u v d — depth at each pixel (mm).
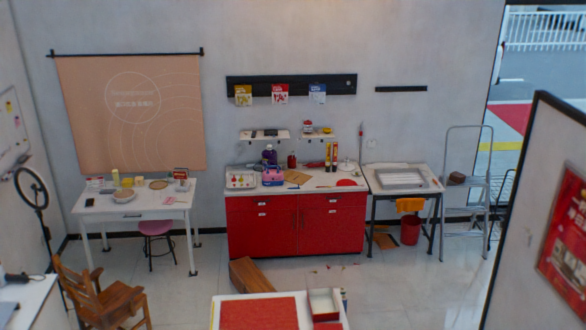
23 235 4041
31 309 2905
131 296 3515
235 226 4467
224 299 2992
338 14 4219
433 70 4528
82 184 4733
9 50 3917
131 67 4195
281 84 4391
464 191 5170
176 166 4659
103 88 4254
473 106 4731
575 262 2454
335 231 4593
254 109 4543
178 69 4239
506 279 3164
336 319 2830
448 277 4516
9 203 3831
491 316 3388
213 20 4148
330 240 4635
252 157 4766
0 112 3720
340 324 2771
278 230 4530
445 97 4661
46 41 4104
